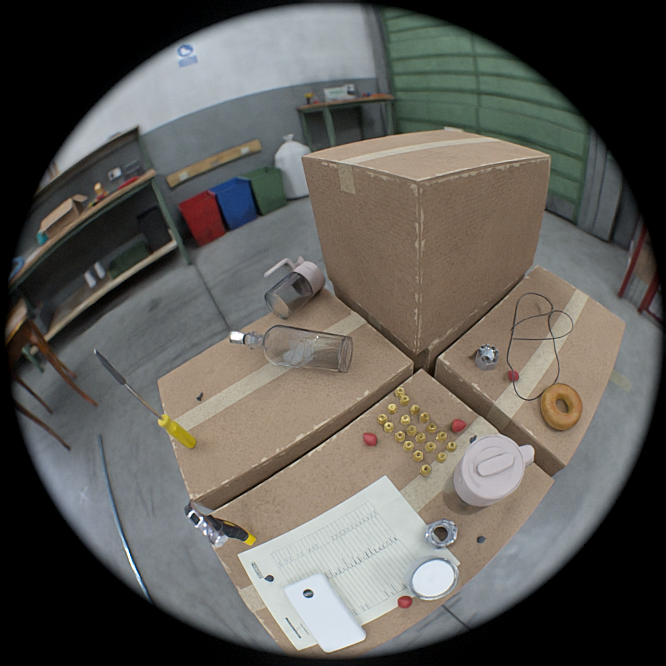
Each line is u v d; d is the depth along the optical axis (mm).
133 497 906
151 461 1038
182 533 801
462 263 514
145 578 632
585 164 1420
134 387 1373
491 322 634
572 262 1513
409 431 480
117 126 1594
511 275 685
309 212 2534
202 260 2265
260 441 526
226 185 2608
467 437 460
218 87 1942
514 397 490
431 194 374
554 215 2016
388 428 491
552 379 492
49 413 1310
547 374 503
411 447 459
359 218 531
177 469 1007
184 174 2309
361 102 2347
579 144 1355
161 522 830
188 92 1809
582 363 493
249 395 607
